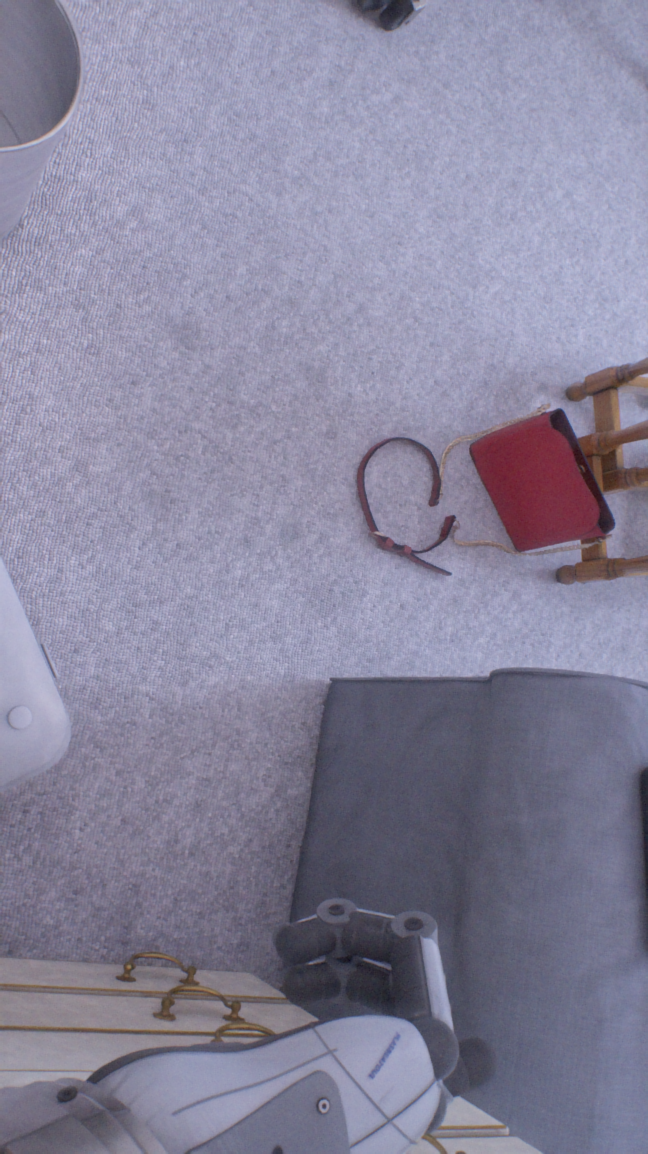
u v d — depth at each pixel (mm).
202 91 1466
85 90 1377
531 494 1590
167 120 1434
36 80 1200
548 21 1831
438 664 1580
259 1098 212
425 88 1674
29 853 1247
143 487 1367
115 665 1323
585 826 945
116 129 1394
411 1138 235
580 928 926
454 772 1161
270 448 1467
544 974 926
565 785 959
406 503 1578
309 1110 214
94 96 1383
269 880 1403
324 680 1476
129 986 1031
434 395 1625
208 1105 206
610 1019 911
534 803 972
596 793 951
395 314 1601
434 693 1235
